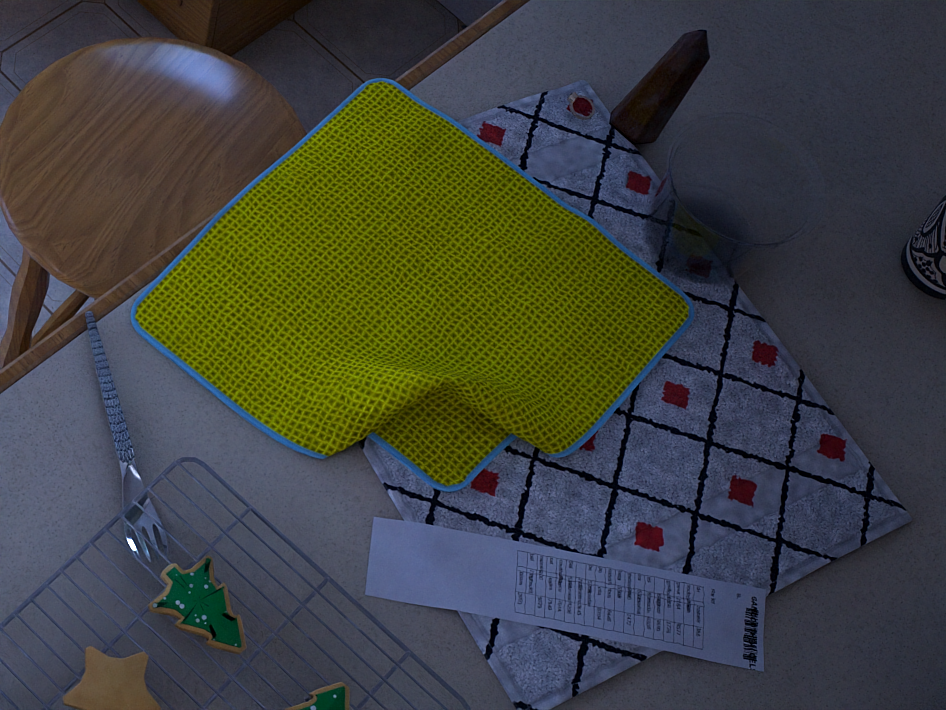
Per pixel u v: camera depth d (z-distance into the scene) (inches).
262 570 35.97
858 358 39.97
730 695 35.34
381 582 36.02
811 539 37.20
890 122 43.85
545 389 38.45
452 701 34.80
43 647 34.71
